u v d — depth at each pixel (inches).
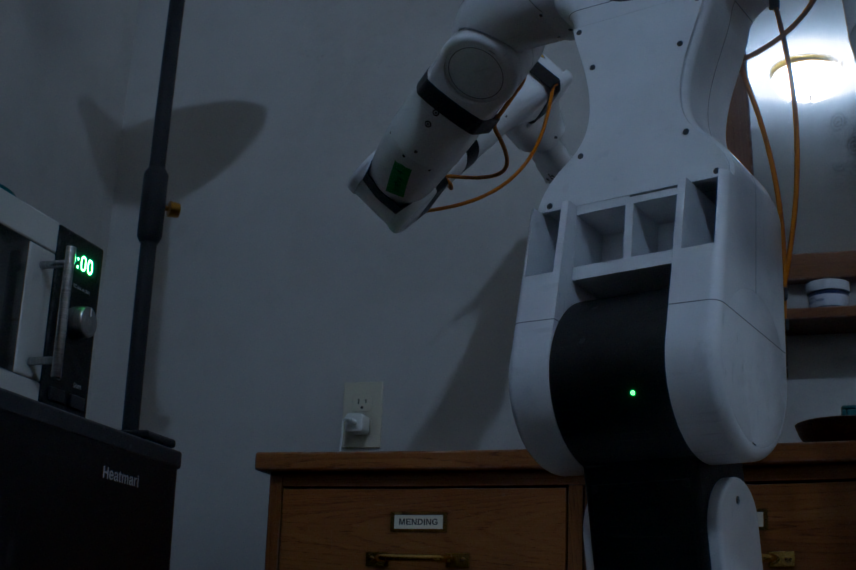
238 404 84.26
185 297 87.96
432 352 81.36
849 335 73.90
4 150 79.17
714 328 37.84
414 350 81.77
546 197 45.29
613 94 45.18
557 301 42.14
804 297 75.39
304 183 87.92
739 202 40.79
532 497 58.20
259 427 83.31
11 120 80.05
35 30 83.11
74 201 87.11
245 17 93.81
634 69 45.02
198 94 92.91
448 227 83.70
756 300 40.66
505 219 82.68
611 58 45.90
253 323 85.77
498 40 52.35
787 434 73.25
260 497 81.78
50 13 84.97
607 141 44.52
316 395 82.81
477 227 83.09
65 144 86.29
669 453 39.51
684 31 44.24
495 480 59.00
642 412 38.97
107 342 88.74
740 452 38.36
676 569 39.36
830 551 53.56
